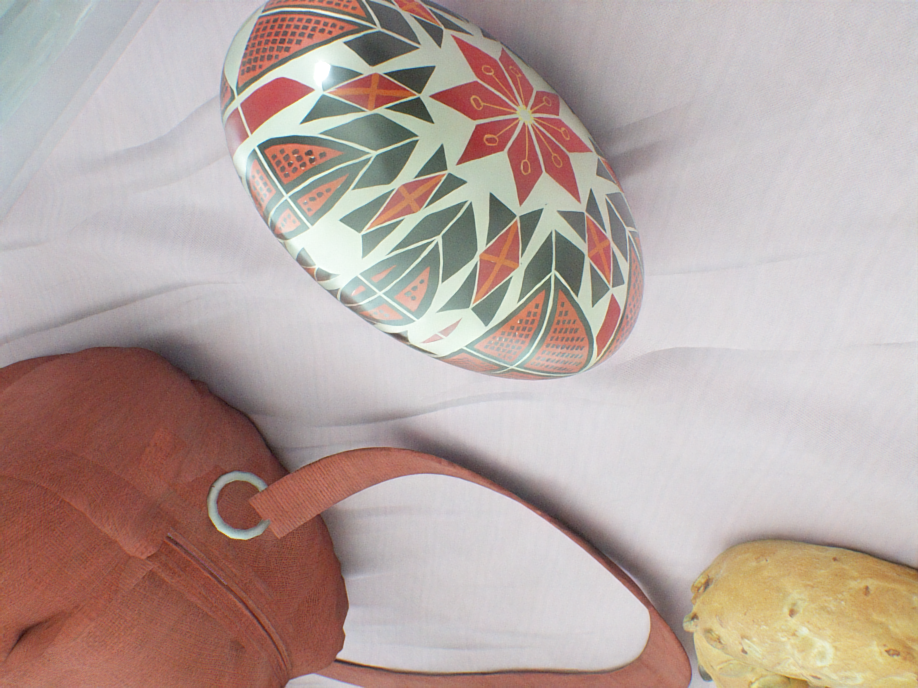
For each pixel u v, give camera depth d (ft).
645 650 1.383
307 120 0.714
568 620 1.432
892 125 0.738
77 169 1.159
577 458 1.157
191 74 0.980
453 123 0.716
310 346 1.220
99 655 1.226
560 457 1.169
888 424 0.940
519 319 0.755
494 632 1.543
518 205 0.729
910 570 1.049
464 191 0.718
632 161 0.849
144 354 1.286
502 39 0.817
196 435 1.255
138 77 1.013
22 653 1.191
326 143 0.714
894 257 0.806
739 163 0.810
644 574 1.270
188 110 1.018
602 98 0.817
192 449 1.246
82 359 1.282
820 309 0.873
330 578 1.449
